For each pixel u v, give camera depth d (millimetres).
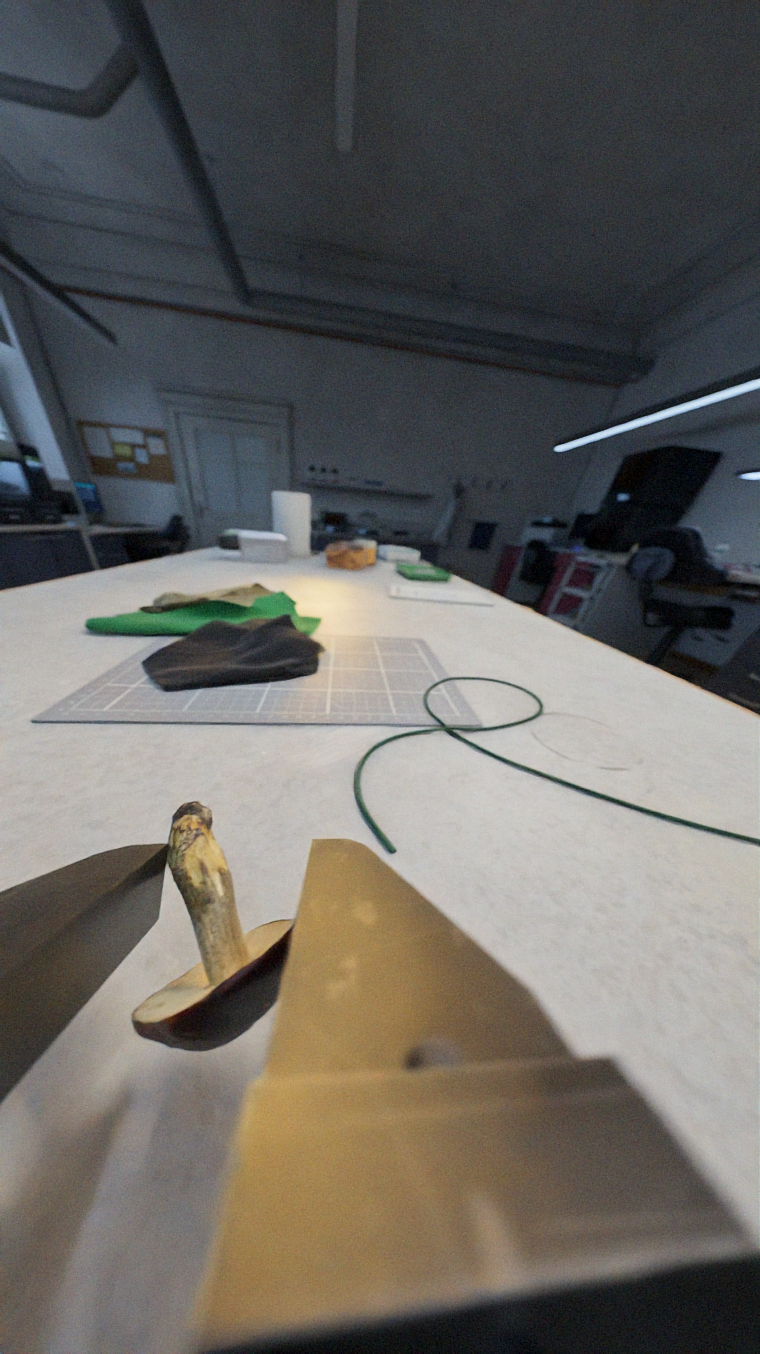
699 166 1766
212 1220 70
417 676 329
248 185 2079
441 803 181
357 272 2721
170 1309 62
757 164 1734
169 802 167
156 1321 61
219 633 374
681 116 1569
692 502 2763
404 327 2867
